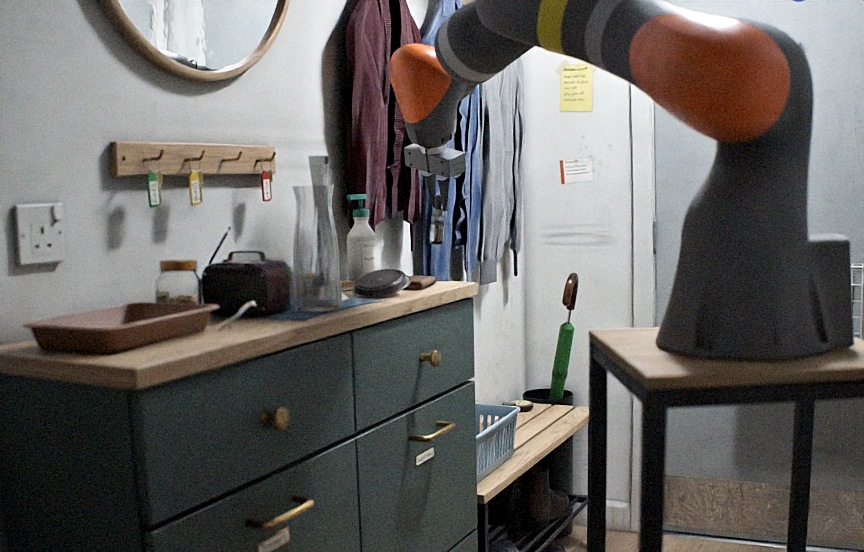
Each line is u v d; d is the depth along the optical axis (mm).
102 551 1126
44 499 1165
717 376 1072
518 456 2280
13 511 1199
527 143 2960
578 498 2780
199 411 1160
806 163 1203
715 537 2837
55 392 1128
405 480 1667
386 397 1596
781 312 1146
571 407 2769
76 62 1329
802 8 2539
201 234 1606
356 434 1529
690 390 1074
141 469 1080
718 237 1174
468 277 2500
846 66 2507
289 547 1344
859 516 2628
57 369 1110
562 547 2737
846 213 2557
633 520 2929
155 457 1088
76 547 1148
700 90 1121
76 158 1340
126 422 1077
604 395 1421
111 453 1095
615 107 2820
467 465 1911
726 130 1151
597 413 1424
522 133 2742
